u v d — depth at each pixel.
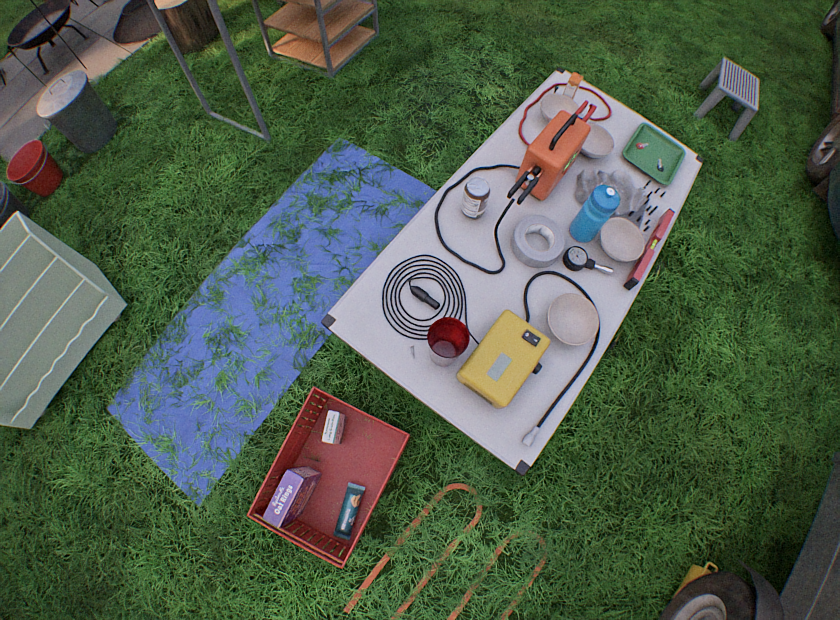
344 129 2.045
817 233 1.940
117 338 1.667
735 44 2.504
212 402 1.611
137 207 1.886
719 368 1.671
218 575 1.391
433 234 1.081
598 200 0.916
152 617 1.314
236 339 1.690
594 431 1.608
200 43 2.240
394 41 2.253
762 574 1.362
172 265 1.769
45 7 2.155
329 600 1.384
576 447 1.568
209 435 1.563
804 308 1.768
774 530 1.440
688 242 1.873
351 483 1.503
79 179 1.953
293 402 1.609
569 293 0.974
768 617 0.922
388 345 0.989
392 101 2.115
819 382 1.654
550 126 0.996
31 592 1.249
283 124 1.996
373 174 1.955
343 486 1.526
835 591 0.818
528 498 1.500
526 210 1.110
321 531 1.470
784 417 1.582
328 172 1.958
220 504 1.478
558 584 1.378
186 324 1.708
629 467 1.542
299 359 1.676
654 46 2.346
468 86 2.162
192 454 1.542
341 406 1.621
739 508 1.469
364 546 1.460
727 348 1.705
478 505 1.518
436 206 1.107
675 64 2.313
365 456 1.564
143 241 1.835
